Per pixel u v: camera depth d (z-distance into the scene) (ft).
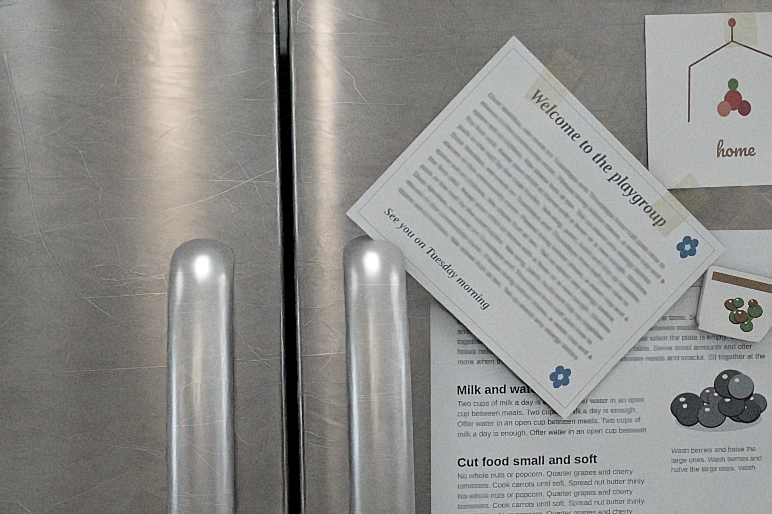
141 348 1.764
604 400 1.833
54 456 1.759
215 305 1.670
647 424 1.842
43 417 1.753
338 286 1.793
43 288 1.740
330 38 1.765
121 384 1.764
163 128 1.746
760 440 1.860
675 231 1.806
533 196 1.778
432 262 1.773
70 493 1.766
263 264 1.781
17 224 1.729
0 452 1.750
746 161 1.823
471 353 1.809
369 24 1.766
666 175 1.812
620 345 1.821
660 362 1.837
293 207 1.790
